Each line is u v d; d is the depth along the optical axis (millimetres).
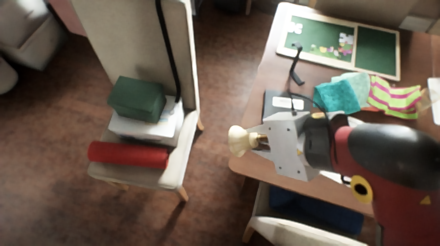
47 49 2026
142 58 1099
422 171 302
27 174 1667
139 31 968
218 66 2069
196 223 1537
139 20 926
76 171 1677
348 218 1056
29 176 1661
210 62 2087
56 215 1555
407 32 1211
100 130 1810
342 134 389
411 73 1104
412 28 2211
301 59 1134
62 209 1570
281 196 1063
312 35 1193
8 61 2084
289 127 469
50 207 1575
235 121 1846
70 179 1653
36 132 1802
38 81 1997
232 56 2116
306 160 453
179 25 920
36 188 1627
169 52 1027
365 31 1205
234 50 2145
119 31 990
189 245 1484
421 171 302
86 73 2033
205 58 2106
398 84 1078
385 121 999
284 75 1096
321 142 410
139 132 1124
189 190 1625
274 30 1214
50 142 1768
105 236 1504
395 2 1228
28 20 1809
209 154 1733
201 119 1853
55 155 1726
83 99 1925
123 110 1090
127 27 967
